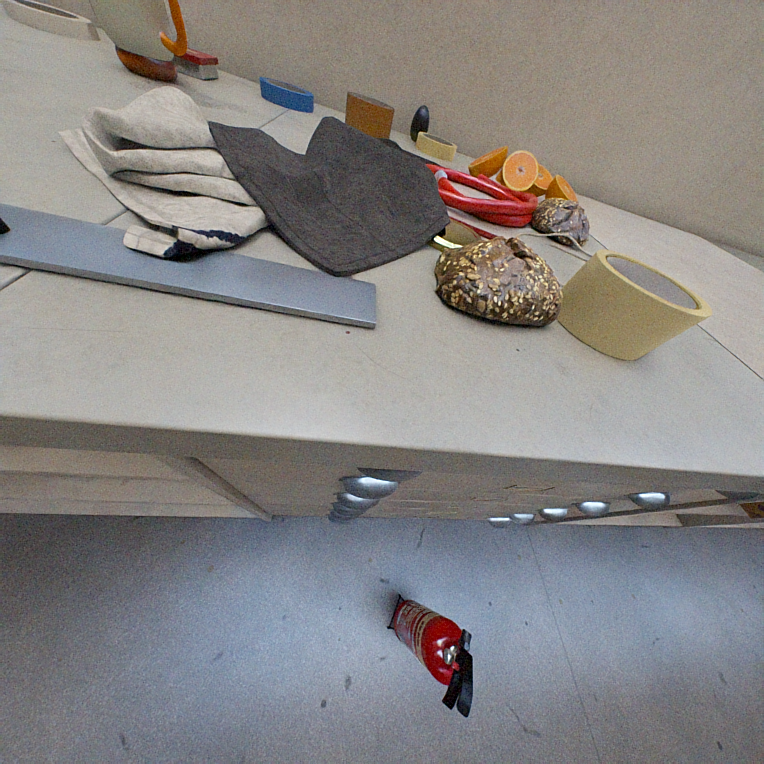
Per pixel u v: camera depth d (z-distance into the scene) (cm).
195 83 42.9
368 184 23.8
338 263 18.5
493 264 18.4
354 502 44.5
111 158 16.4
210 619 66.5
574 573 95.8
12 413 8.6
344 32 52.0
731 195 76.4
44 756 50.2
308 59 54.9
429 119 58.3
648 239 57.8
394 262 21.7
